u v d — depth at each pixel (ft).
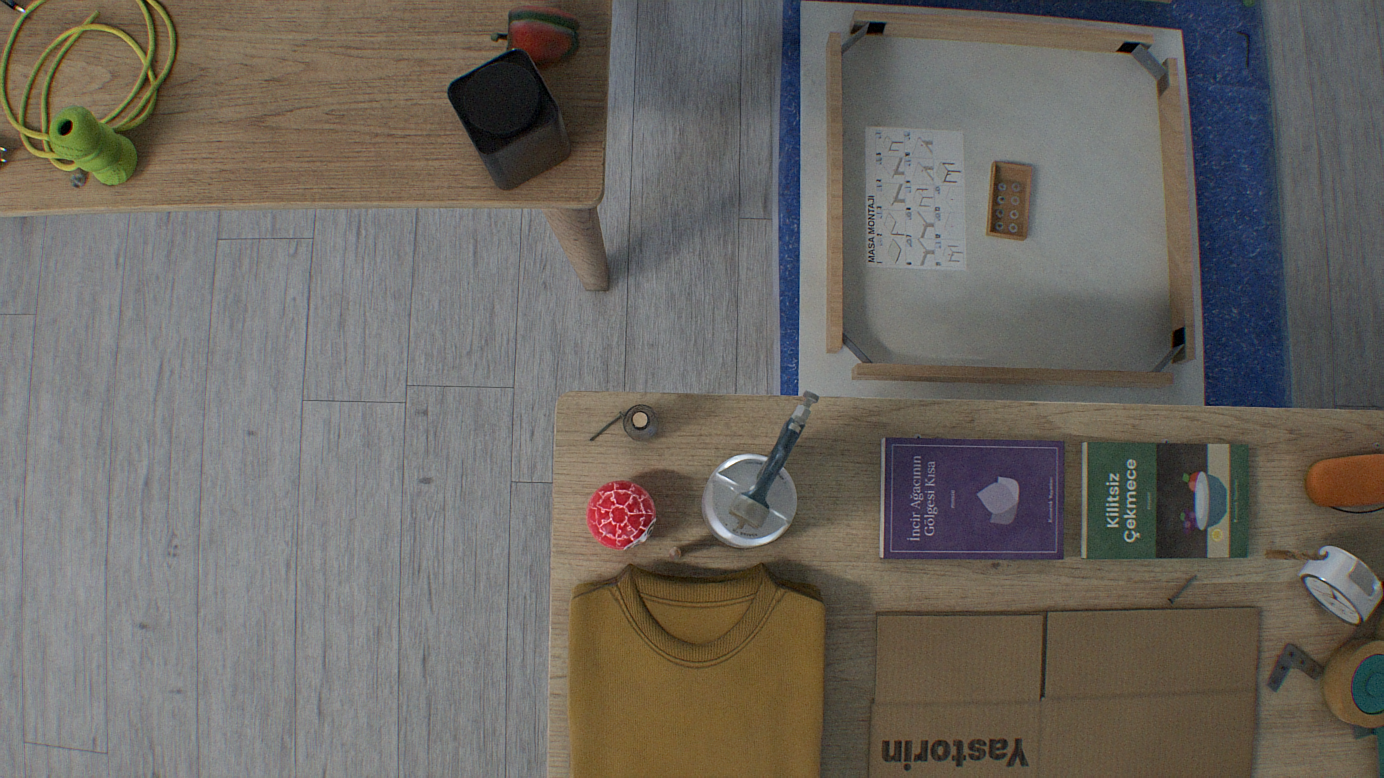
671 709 4.382
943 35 7.260
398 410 7.180
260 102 4.831
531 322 7.232
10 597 7.056
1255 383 7.200
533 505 7.130
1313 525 4.643
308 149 4.811
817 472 4.660
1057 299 7.171
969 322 7.155
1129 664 4.566
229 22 4.867
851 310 7.159
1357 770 4.542
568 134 4.817
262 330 7.224
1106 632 4.578
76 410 7.173
